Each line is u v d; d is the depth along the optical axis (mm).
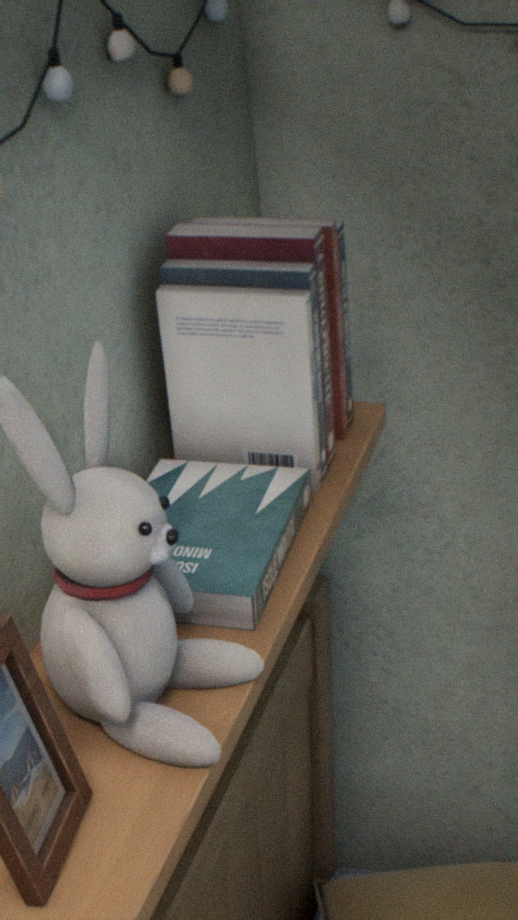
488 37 1163
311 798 1738
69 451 1022
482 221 1278
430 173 1272
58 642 876
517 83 1178
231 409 1111
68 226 968
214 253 1072
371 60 1228
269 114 1309
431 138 1250
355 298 1392
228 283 1060
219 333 1074
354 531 1566
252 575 984
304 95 1280
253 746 1415
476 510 1478
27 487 965
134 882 799
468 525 1493
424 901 1558
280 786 1576
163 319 1088
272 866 1598
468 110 1216
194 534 1042
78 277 995
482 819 1736
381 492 1519
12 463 939
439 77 1209
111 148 1018
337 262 1101
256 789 1451
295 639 1544
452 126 1233
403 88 1231
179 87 1085
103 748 903
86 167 982
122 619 862
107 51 988
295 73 1270
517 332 1332
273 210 1372
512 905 1532
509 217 1263
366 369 1436
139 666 872
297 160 1326
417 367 1407
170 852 819
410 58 1210
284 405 1087
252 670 925
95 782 877
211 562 1007
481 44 1170
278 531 1027
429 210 1296
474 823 1746
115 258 1052
